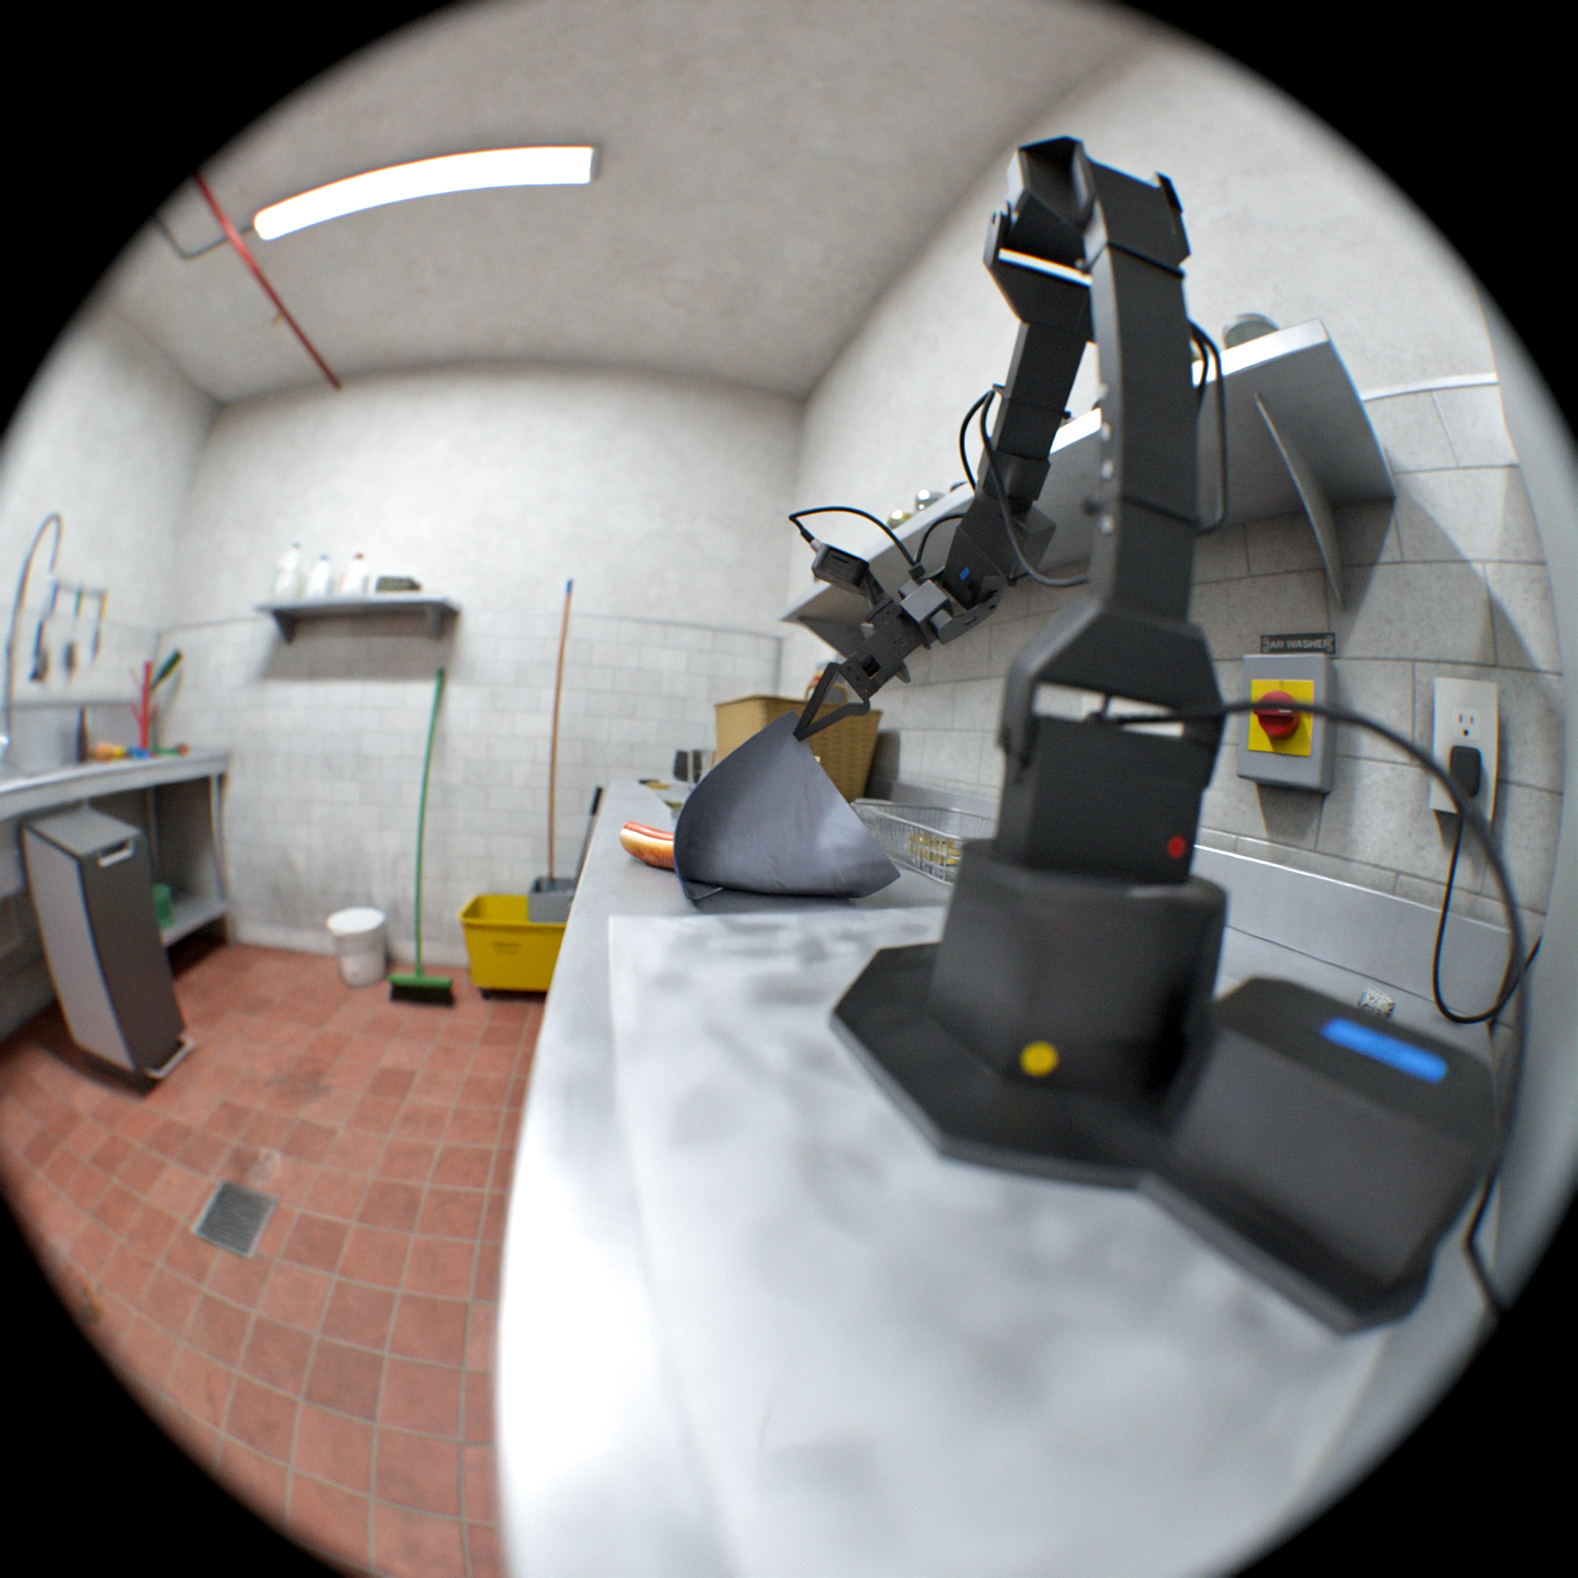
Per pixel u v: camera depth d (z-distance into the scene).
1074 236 0.120
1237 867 0.411
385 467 1.404
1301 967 0.293
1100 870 0.178
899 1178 0.122
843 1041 0.192
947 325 0.876
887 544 0.736
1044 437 0.257
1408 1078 0.054
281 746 1.456
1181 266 0.295
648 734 1.996
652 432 1.766
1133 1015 0.136
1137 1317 0.062
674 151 0.563
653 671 1.960
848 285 1.160
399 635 1.588
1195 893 0.150
